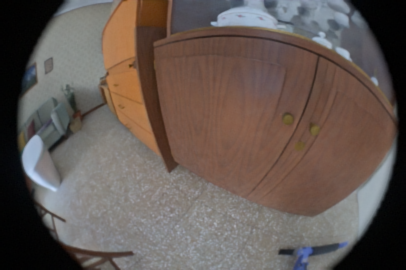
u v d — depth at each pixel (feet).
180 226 1.397
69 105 3.293
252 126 0.896
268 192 1.201
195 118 1.221
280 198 1.118
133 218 1.320
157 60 1.094
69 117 3.471
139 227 1.198
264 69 0.622
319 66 0.382
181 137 1.576
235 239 1.184
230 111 0.944
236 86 0.801
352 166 0.352
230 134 1.069
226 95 0.887
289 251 0.546
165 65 1.060
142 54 1.005
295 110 0.634
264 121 0.813
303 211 0.968
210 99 0.992
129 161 2.515
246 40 0.579
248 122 0.899
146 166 2.473
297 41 0.392
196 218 1.564
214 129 1.150
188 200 1.876
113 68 1.889
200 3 1.066
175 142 1.757
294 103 0.618
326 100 0.447
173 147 1.919
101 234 0.669
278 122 0.756
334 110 0.419
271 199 1.226
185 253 0.938
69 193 0.913
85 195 1.220
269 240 1.029
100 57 4.303
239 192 1.559
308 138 0.647
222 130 1.099
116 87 2.050
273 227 1.248
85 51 2.941
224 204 1.820
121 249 0.622
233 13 0.772
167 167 2.240
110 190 1.667
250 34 0.538
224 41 0.658
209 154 1.417
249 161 1.106
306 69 0.455
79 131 3.292
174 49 0.905
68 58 1.906
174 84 1.133
